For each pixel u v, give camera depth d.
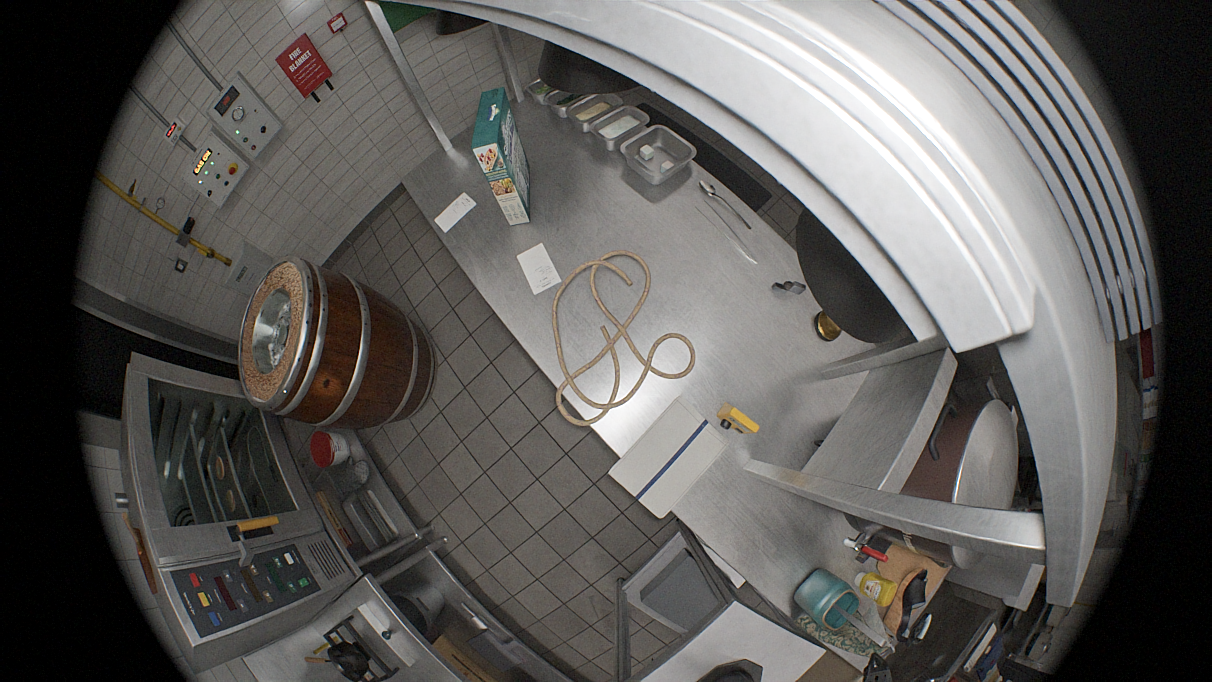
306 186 1.213
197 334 0.854
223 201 0.697
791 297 0.773
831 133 0.061
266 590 0.331
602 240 0.805
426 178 0.869
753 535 0.639
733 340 0.747
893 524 0.225
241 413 0.678
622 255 0.795
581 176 0.854
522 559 1.404
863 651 0.333
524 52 1.668
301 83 0.723
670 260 0.792
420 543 1.397
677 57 0.078
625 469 0.673
